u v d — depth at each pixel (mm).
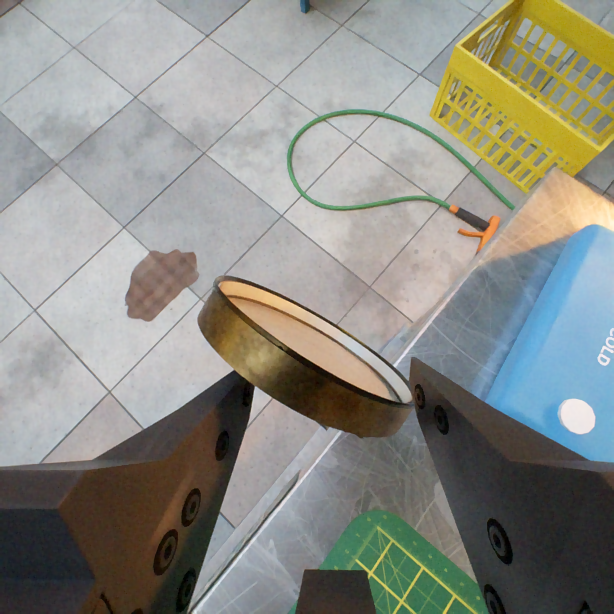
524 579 65
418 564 225
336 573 52
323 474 243
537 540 61
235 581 228
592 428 217
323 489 240
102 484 54
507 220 305
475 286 273
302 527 235
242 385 110
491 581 77
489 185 1150
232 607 225
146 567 66
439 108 1190
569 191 291
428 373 108
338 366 154
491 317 267
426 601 220
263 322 146
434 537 231
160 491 69
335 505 238
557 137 947
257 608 224
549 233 282
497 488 71
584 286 240
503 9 1020
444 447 95
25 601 50
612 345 229
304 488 241
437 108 1200
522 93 942
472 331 264
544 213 287
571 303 237
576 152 935
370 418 104
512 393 224
